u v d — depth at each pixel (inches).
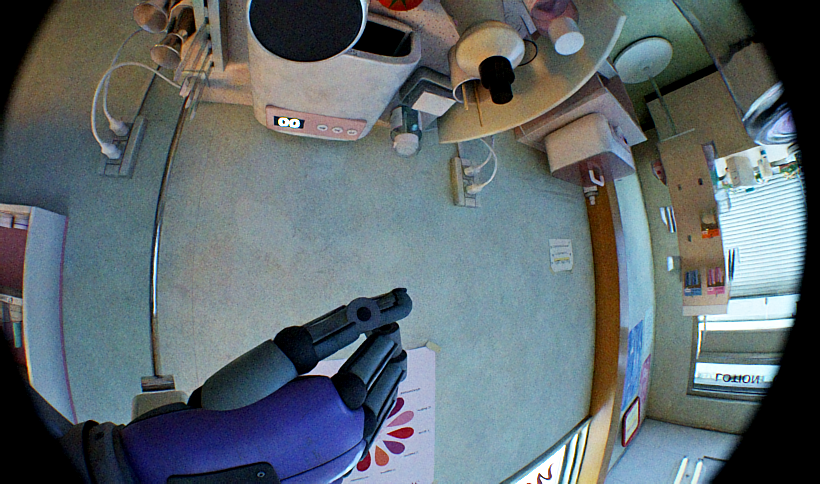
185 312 12.55
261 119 13.74
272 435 2.46
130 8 12.07
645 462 29.23
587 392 28.92
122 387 9.18
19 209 5.51
